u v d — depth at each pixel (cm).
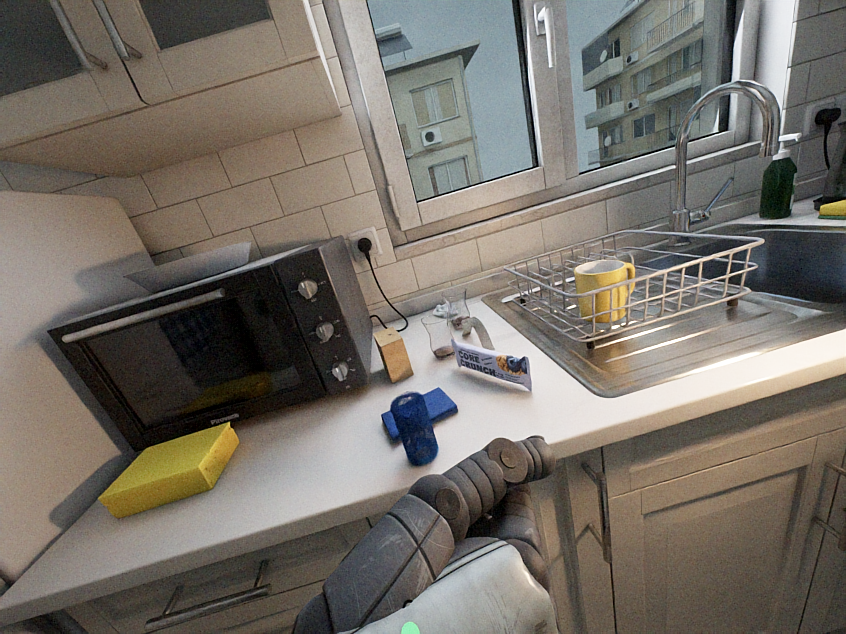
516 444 15.5
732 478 47.9
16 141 47.5
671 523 50.0
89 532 44.4
